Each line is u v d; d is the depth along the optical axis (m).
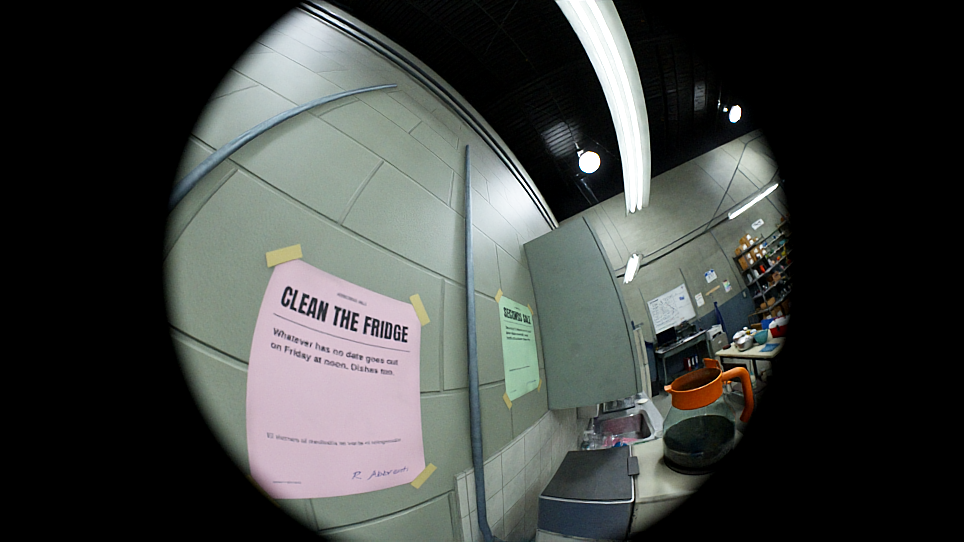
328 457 0.054
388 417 0.138
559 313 0.579
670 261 2.543
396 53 0.495
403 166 0.340
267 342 0.071
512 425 0.286
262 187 0.089
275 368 0.067
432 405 0.192
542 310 0.628
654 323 2.437
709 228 1.690
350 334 0.156
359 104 0.263
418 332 0.234
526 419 0.332
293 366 0.085
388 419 0.136
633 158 0.785
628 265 2.154
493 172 0.970
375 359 0.167
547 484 0.135
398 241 0.268
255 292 0.075
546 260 0.701
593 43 0.234
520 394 0.358
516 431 0.285
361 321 0.174
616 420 0.722
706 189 1.742
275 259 0.103
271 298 0.090
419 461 0.122
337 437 0.078
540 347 0.555
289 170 0.125
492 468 0.176
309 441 0.052
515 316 0.488
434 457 0.140
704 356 1.107
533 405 0.382
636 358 0.332
